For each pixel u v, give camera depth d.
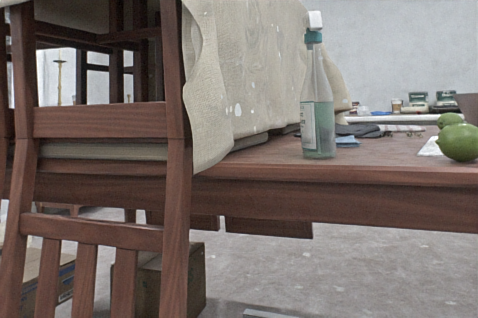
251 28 0.874
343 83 1.550
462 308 1.502
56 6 1.175
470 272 1.811
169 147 0.634
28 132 0.769
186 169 0.625
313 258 2.043
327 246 2.208
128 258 0.636
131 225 0.642
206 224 1.776
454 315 1.455
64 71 3.378
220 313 1.530
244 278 1.835
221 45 0.715
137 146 0.711
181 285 0.590
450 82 3.534
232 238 2.399
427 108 3.195
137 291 1.365
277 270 1.910
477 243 2.169
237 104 0.775
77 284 0.665
